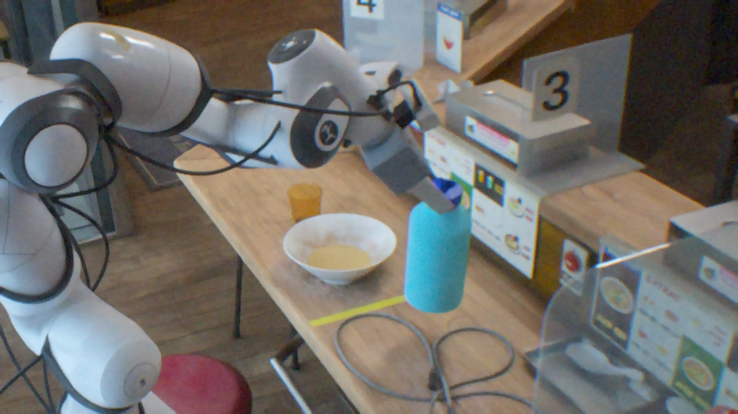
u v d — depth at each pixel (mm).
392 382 1366
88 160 879
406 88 1169
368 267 1533
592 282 1323
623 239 1250
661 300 1171
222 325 3023
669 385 1194
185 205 3826
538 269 1458
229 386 1850
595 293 1313
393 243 1587
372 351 1440
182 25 6122
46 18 4518
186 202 3847
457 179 1636
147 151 4374
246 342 2915
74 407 1091
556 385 1260
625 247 1233
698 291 1117
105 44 901
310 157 1066
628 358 1279
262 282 1721
